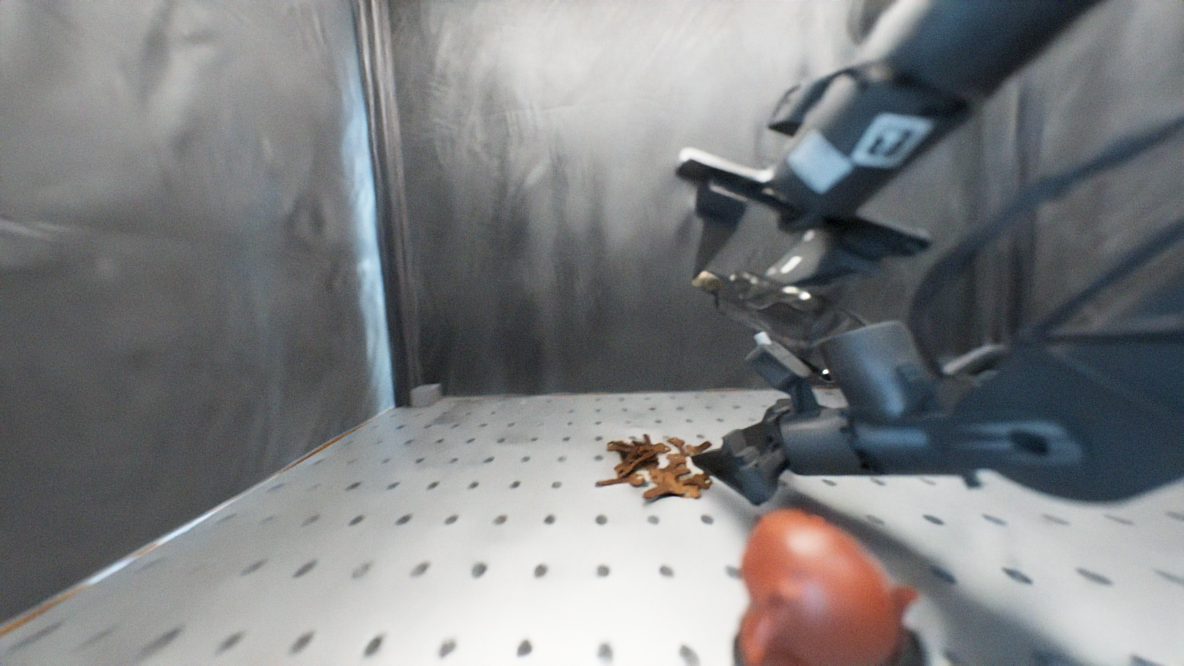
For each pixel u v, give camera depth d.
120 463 0.252
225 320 0.325
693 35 0.538
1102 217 0.422
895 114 0.125
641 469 0.343
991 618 0.178
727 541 0.241
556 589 0.209
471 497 0.310
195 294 0.302
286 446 0.386
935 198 0.531
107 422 0.246
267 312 0.370
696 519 0.266
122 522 0.252
